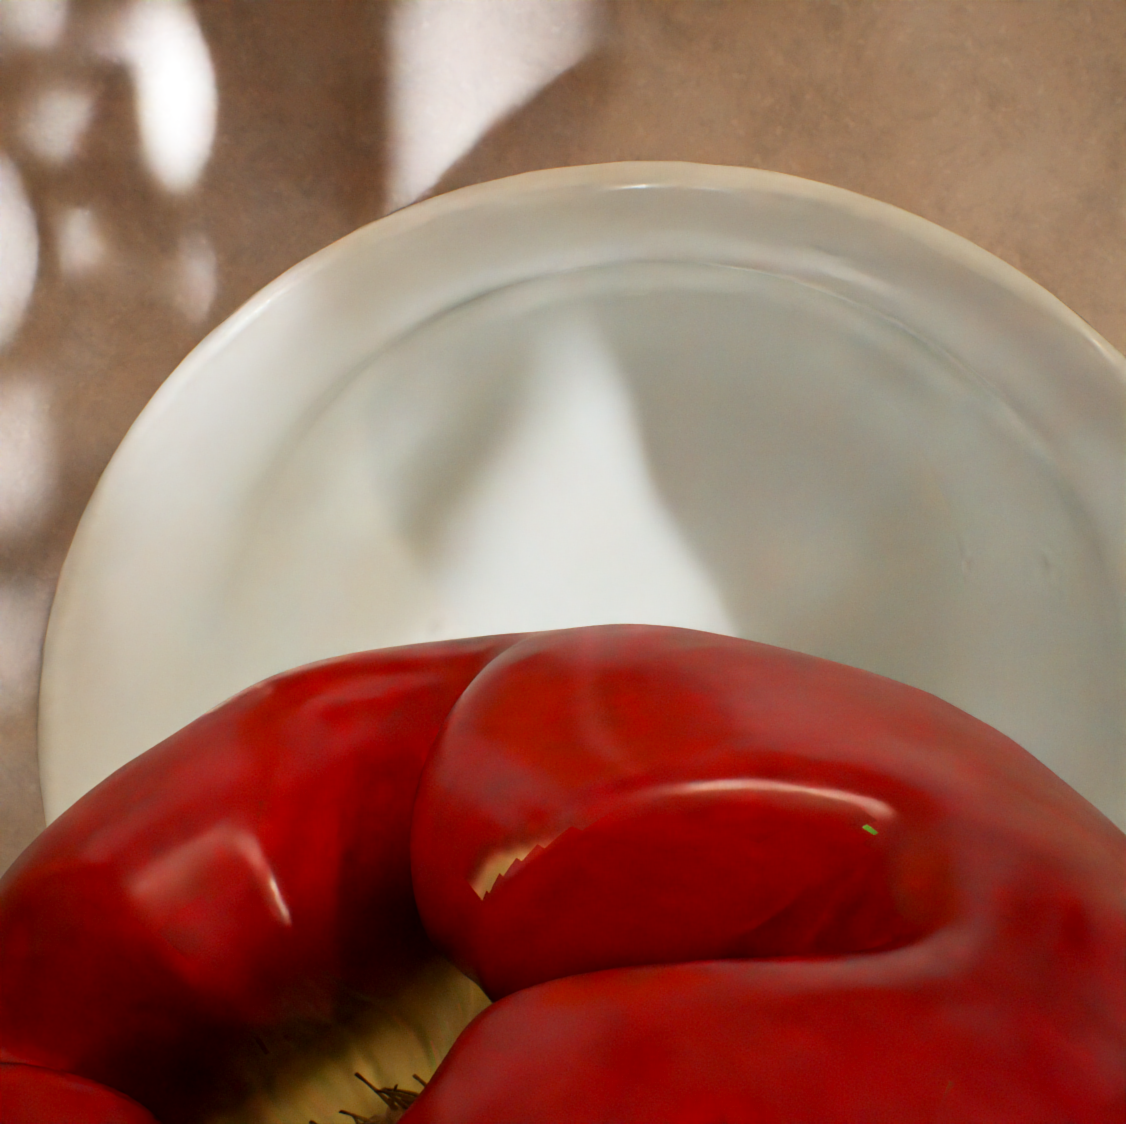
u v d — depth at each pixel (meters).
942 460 0.195
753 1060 0.071
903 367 0.188
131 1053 0.093
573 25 0.201
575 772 0.085
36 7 0.204
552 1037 0.073
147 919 0.089
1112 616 0.174
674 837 0.083
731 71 0.201
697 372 0.198
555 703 0.089
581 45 0.201
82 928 0.091
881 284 0.156
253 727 0.094
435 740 0.091
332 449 0.188
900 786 0.084
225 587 0.179
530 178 0.152
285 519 0.187
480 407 0.199
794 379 0.197
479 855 0.085
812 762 0.084
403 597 0.204
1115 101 0.199
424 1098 0.075
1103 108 0.199
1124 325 0.204
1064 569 0.184
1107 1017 0.076
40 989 0.094
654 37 0.200
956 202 0.202
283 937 0.089
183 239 0.209
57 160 0.207
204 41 0.203
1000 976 0.075
